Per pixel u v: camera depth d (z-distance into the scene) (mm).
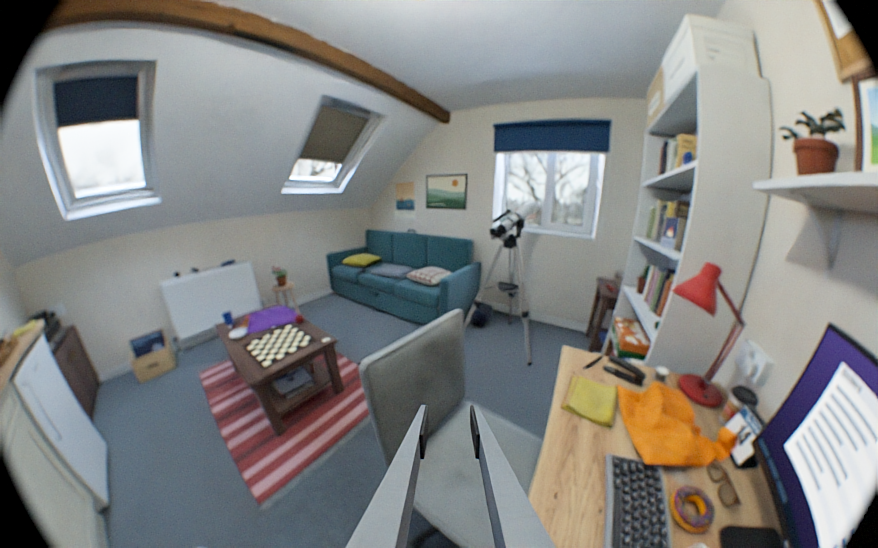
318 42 1026
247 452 910
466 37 1123
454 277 2155
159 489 524
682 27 425
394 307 2489
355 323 2394
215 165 1328
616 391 589
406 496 64
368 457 1035
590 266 2132
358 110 1854
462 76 1625
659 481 312
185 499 555
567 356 801
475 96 1993
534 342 2138
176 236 1464
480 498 545
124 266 1089
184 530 428
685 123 821
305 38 952
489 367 1794
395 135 2359
